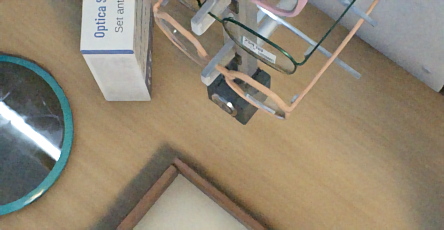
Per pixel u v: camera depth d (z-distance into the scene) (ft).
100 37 2.300
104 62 2.371
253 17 1.968
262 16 2.105
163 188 2.537
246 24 1.961
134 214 2.480
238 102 2.289
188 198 2.567
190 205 2.561
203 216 2.550
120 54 2.315
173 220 2.550
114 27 2.307
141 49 2.461
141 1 2.467
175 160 2.521
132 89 2.580
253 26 2.015
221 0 1.799
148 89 2.613
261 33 2.217
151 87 2.687
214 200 2.537
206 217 2.549
